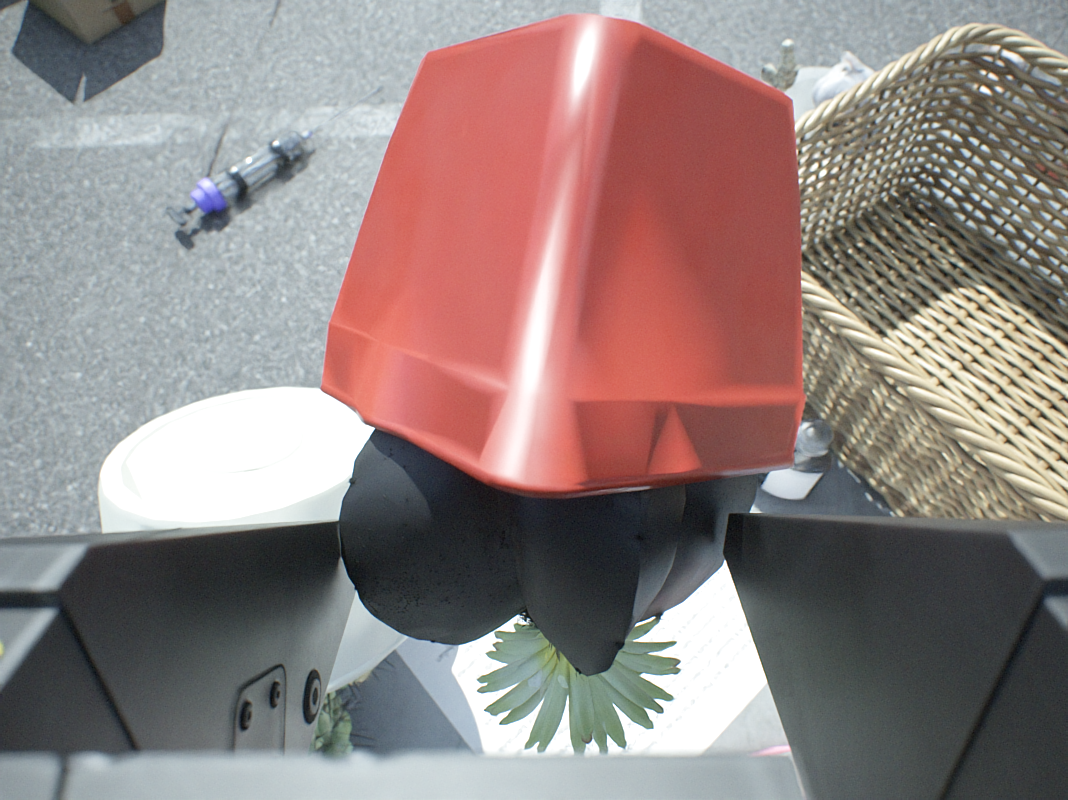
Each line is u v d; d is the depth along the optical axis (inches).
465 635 5.85
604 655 5.08
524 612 6.24
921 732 2.87
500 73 4.68
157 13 80.44
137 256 62.81
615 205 4.19
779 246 5.32
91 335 58.95
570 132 4.13
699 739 15.10
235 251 62.17
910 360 18.71
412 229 5.21
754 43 69.90
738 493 5.99
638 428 4.45
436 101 5.25
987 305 19.32
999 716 2.40
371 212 5.76
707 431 4.93
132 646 2.60
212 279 60.84
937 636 2.74
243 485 10.79
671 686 15.64
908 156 20.59
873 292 19.81
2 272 63.16
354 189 64.66
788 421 5.58
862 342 13.68
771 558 4.71
